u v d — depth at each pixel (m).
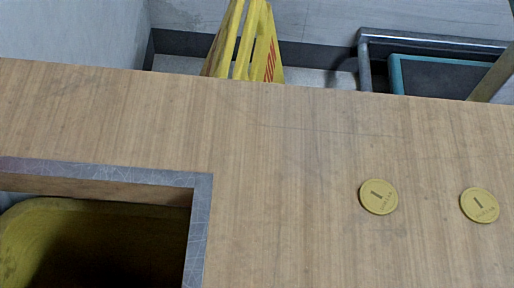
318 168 0.335
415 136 0.355
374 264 0.303
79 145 0.329
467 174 0.342
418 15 1.293
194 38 1.415
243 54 0.705
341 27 1.345
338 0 1.263
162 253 0.594
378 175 0.336
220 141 0.339
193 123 0.345
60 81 0.354
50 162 0.319
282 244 0.305
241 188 0.322
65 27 0.714
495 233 0.321
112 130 0.337
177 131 0.341
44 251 0.572
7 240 0.496
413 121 0.362
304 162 0.336
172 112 0.348
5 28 0.534
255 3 0.760
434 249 0.311
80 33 0.783
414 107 0.368
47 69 0.359
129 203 0.514
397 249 0.309
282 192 0.323
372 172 0.337
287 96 0.364
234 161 0.332
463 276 0.304
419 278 0.301
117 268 0.649
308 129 0.350
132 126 0.340
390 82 1.308
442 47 1.344
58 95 0.348
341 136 0.350
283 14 1.316
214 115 0.350
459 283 0.302
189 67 1.466
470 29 1.326
